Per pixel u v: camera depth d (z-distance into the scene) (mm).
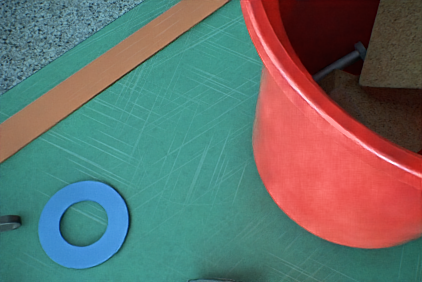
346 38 488
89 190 477
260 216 475
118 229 461
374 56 384
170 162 496
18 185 480
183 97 529
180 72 542
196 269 451
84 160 494
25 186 480
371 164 222
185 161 497
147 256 455
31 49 1479
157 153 500
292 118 309
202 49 557
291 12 399
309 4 415
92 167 491
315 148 304
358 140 215
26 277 443
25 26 1515
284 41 256
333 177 315
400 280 453
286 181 386
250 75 544
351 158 280
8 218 443
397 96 384
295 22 422
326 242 466
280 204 437
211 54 554
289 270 453
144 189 483
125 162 494
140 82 535
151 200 478
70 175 486
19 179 483
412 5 372
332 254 461
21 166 489
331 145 285
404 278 453
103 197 474
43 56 1470
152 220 469
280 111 324
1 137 499
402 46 369
